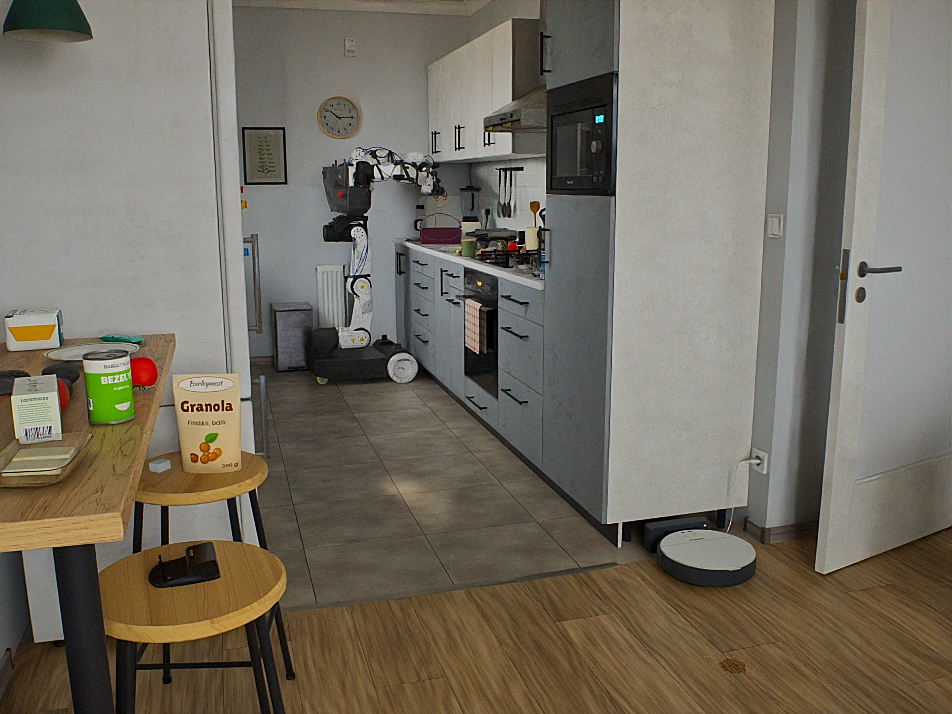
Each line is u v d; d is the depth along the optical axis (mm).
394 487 3690
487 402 4284
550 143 3271
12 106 2078
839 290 2647
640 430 2988
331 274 6170
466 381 4642
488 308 4079
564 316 3240
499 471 3889
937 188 2801
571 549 3051
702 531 2993
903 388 2887
